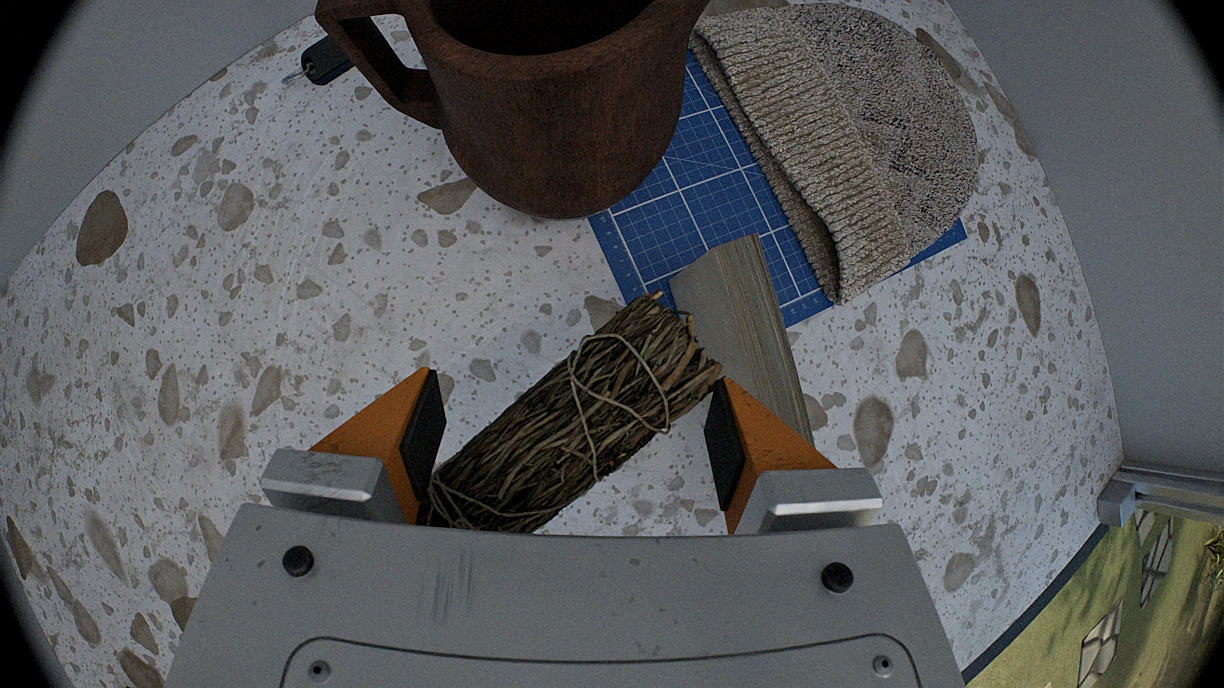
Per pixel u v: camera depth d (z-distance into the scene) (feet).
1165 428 1.065
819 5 1.017
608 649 0.227
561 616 0.240
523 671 0.213
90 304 0.853
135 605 0.850
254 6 0.802
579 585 0.256
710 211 1.065
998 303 1.186
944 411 1.150
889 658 0.220
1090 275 1.229
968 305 1.168
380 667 0.202
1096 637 4.671
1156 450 1.122
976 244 1.179
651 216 1.047
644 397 0.421
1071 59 0.917
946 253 1.161
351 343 0.967
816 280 1.095
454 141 0.727
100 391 0.857
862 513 0.322
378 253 0.978
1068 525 1.234
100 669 0.802
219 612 0.202
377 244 0.978
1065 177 1.167
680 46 0.544
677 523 1.051
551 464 0.409
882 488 1.120
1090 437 1.252
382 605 0.230
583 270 1.034
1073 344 1.240
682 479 1.054
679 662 0.223
